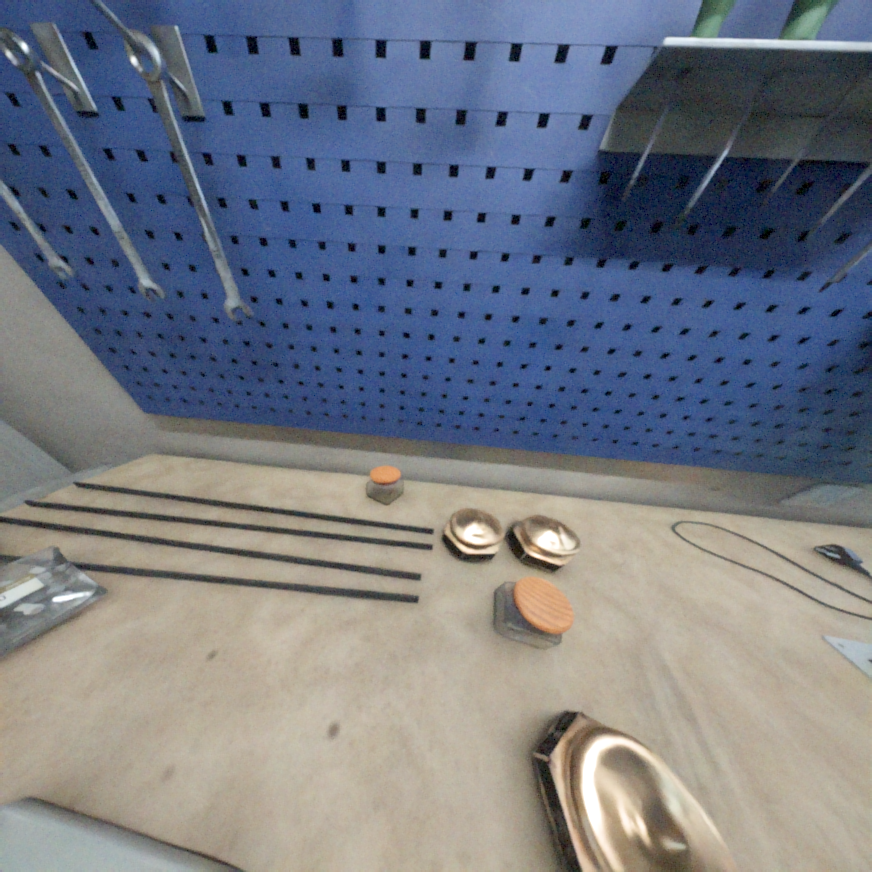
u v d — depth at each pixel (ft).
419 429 1.460
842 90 0.549
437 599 1.025
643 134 0.654
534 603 0.807
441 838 0.536
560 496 1.878
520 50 0.631
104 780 0.572
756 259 0.806
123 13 0.612
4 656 0.760
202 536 1.235
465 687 0.771
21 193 0.878
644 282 0.877
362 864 0.503
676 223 0.700
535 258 0.915
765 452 1.329
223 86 0.673
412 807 0.568
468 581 1.112
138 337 1.225
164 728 0.650
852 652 0.944
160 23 0.616
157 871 0.478
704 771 0.650
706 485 1.642
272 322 1.108
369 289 0.978
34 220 0.930
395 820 0.552
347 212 0.878
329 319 1.073
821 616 1.079
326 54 0.624
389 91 0.652
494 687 0.777
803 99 0.574
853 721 0.764
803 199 0.709
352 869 0.498
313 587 0.987
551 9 0.555
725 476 1.570
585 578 1.171
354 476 1.848
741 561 1.343
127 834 0.501
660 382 1.121
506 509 1.614
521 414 1.315
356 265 0.927
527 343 1.061
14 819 0.515
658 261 0.834
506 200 0.770
